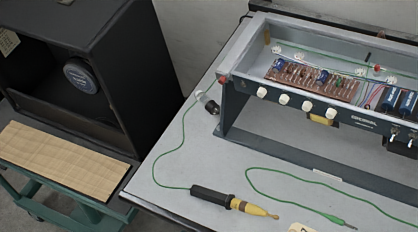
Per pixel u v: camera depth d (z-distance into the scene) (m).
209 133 1.442
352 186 1.275
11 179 2.494
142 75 1.540
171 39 2.196
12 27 1.424
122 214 1.598
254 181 1.329
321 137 1.373
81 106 1.846
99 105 1.835
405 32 1.579
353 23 1.551
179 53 2.242
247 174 1.345
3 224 2.351
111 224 2.097
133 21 1.433
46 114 1.807
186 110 1.500
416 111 1.131
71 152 1.755
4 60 1.782
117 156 1.729
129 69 1.479
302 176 1.315
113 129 1.634
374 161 1.305
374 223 1.210
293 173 1.324
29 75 1.895
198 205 1.315
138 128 1.602
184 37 2.141
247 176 1.336
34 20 1.424
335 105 1.120
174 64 2.324
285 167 1.338
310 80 1.226
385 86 1.188
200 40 2.103
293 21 1.270
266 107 1.462
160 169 1.399
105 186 1.652
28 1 1.479
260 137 1.391
